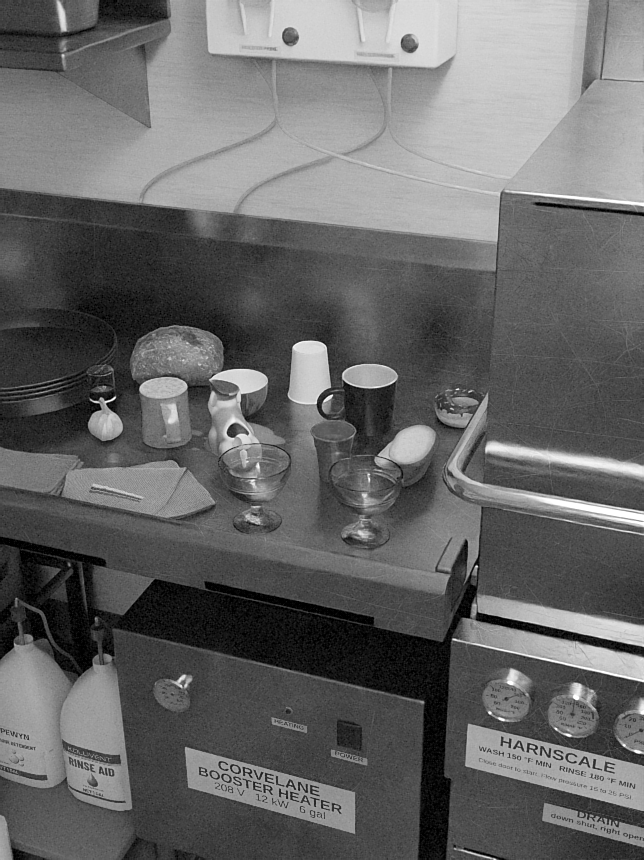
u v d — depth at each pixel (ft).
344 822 6.325
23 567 9.383
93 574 9.156
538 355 4.516
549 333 4.461
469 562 5.393
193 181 7.341
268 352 7.421
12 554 8.351
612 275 4.277
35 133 7.592
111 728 7.125
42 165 7.680
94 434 6.411
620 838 5.354
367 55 6.199
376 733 5.961
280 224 7.115
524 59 6.315
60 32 6.310
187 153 7.271
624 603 4.866
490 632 5.066
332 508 5.817
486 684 5.018
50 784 7.576
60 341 7.431
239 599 6.515
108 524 5.353
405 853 6.267
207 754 6.471
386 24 6.094
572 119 5.211
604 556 4.802
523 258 4.367
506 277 4.424
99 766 7.259
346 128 6.838
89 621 9.379
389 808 6.162
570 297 4.370
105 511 5.379
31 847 7.202
